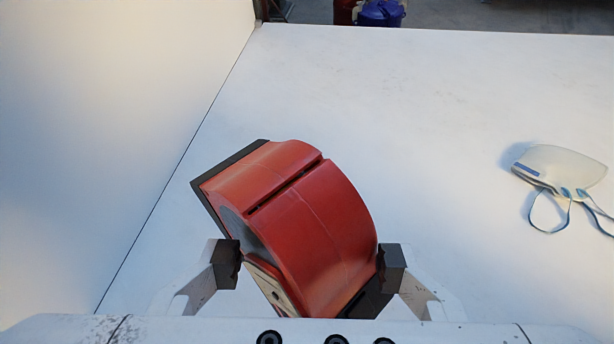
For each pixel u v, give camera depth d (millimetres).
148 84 522
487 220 530
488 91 747
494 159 614
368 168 611
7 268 334
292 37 940
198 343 99
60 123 375
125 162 487
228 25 798
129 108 484
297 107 734
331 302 146
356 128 683
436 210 546
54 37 358
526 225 522
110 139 453
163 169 586
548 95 730
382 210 550
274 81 802
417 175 596
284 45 912
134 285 480
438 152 631
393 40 909
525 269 476
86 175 419
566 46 857
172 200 578
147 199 549
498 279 468
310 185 136
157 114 553
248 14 922
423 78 789
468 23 2685
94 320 105
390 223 533
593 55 825
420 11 2855
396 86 772
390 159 623
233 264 142
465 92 748
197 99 682
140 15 488
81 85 398
